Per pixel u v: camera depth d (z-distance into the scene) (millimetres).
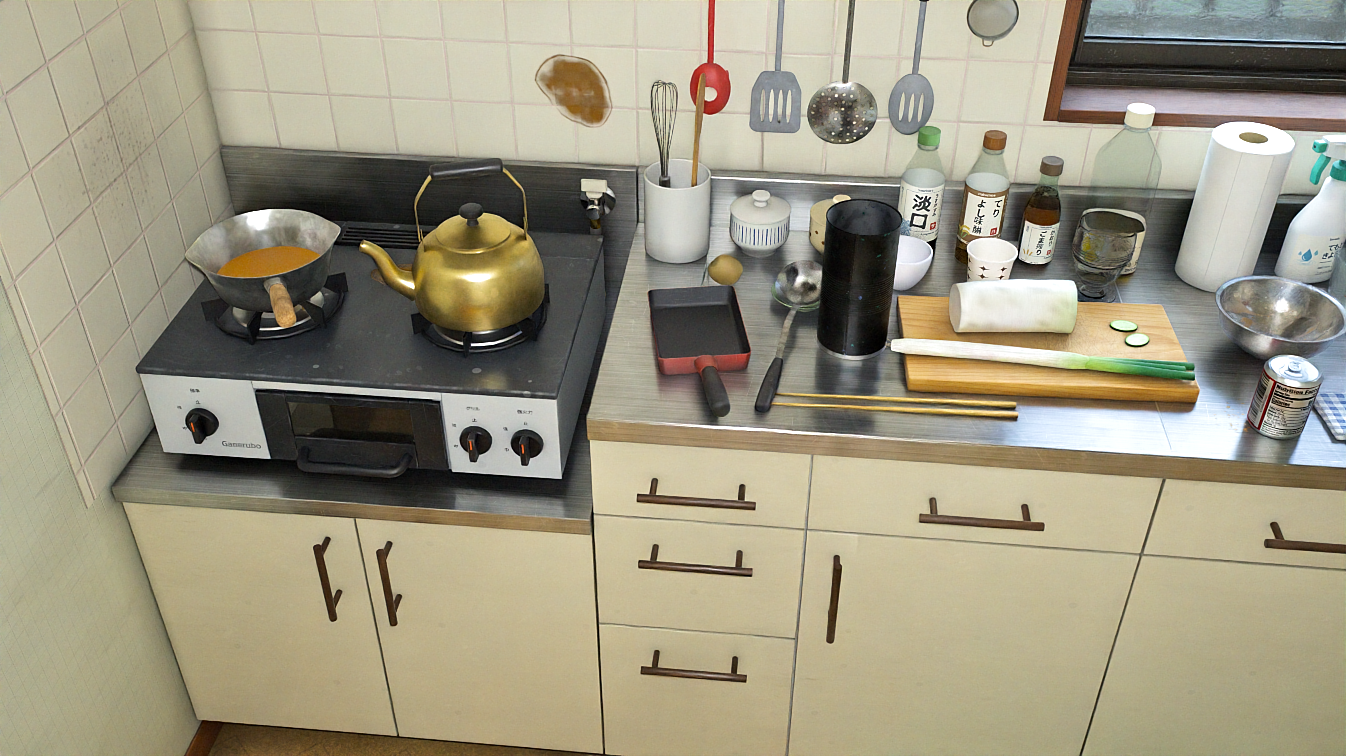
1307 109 1887
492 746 2190
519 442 1717
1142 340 1741
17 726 1632
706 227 1952
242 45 1984
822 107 1871
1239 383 1702
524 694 2006
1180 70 1960
